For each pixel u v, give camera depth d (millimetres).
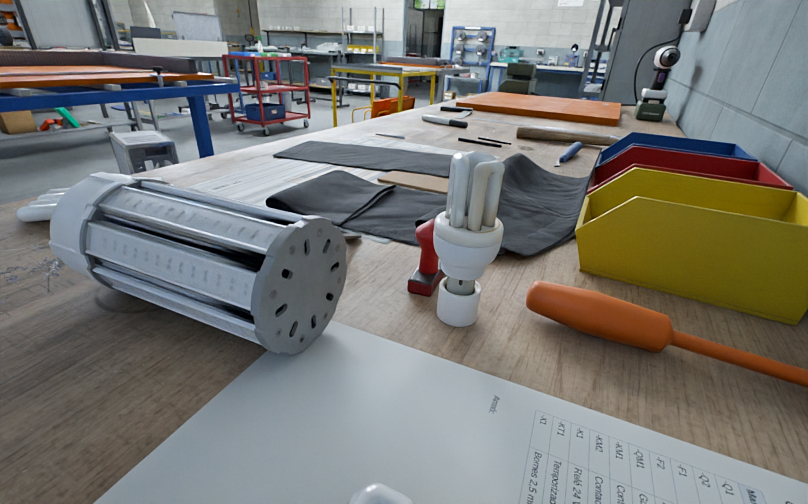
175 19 4453
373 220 417
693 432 200
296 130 5300
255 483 166
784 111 479
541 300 264
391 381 220
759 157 514
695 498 169
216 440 183
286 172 564
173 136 4647
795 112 449
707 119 849
